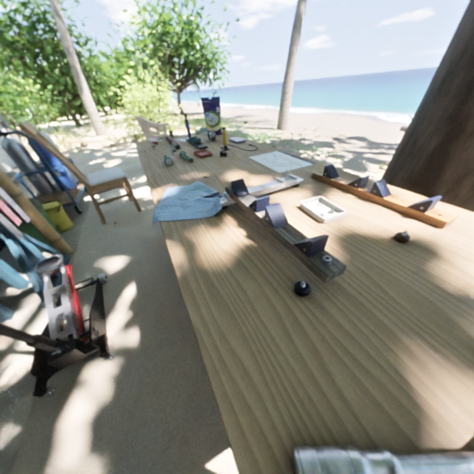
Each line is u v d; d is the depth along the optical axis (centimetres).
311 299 34.0
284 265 40.8
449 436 20.2
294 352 27.6
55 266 110.2
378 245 43.4
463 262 37.8
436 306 31.3
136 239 187.0
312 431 21.3
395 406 22.4
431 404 22.3
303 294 34.0
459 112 79.9
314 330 29.8
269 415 22.6
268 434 21.4
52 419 85.2
